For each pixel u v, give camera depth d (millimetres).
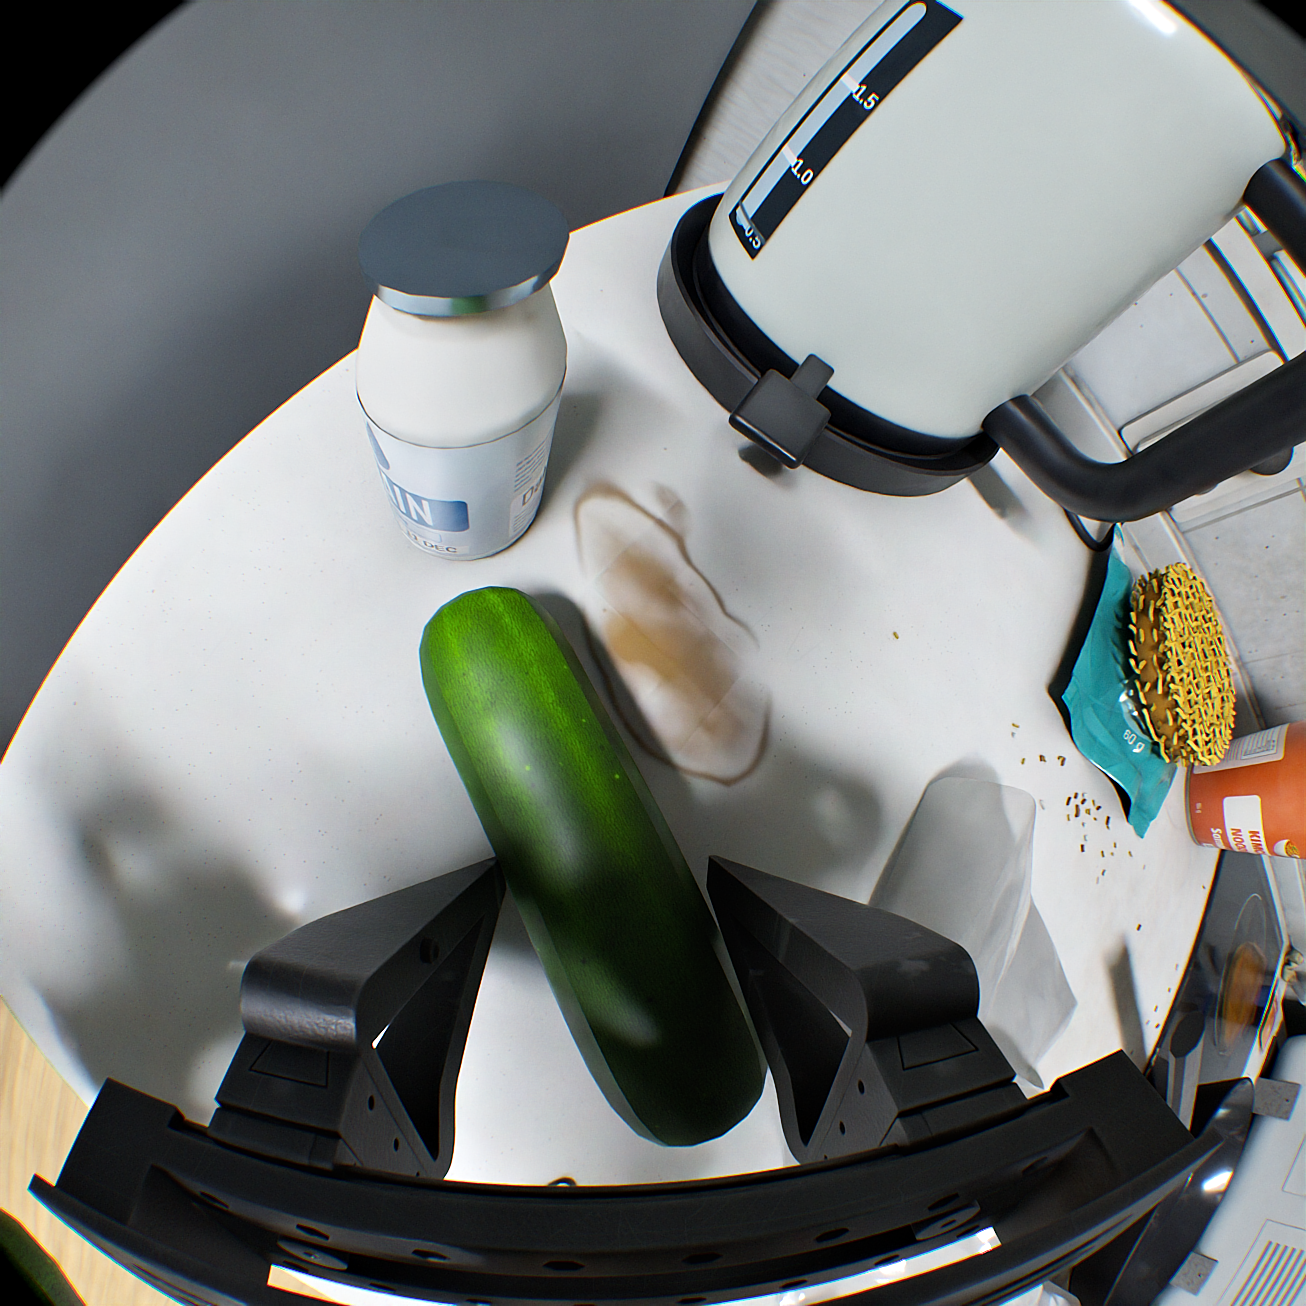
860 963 75
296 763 131
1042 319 128
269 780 128
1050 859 232
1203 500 241
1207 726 225
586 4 95
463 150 143
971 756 219
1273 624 265
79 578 129
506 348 82
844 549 208
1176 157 59
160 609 116
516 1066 143
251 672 128
